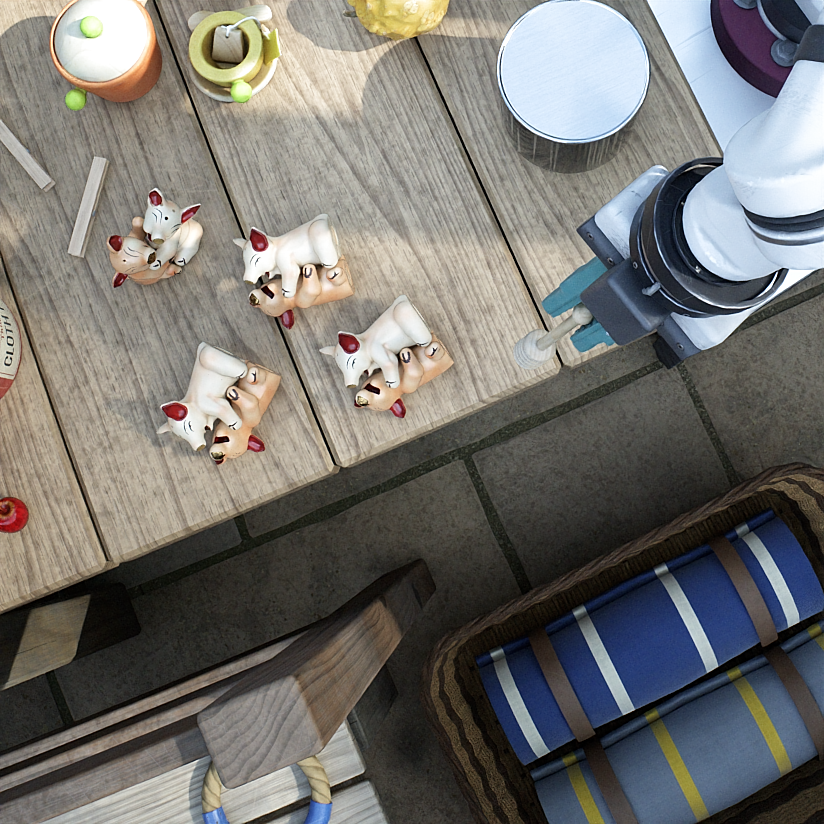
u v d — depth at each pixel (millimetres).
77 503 859
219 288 903
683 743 1414
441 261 910
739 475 1636
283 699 660
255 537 1613
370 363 855
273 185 925
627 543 1385
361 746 1236
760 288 567
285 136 936
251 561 1599
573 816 1386
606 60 857
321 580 1593
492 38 959
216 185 925
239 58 930
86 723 1180
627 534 1612
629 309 579
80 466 866
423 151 933
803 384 1669
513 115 845
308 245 871
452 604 1587
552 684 1418
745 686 1457
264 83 937
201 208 920
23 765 903
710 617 1448
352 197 923
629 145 935
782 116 495
